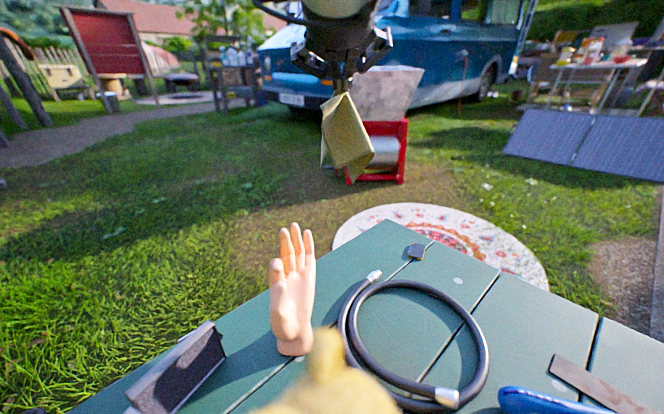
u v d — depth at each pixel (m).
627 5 7.555
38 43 42.261
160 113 4.922
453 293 0.429
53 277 1.287
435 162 2.516
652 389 0.312
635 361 0.337
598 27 4.625
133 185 2.182
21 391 0.863
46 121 4.037
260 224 1.650
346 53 0.333
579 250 1.367
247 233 1.570
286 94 3.473
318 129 3.613
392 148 1.983
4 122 3.928
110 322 1.061
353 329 0.361
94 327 1.010
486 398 0.300
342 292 0.435
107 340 0.987
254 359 0.341
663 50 7.002
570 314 0.393
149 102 6.093
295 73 3.391
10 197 2.026
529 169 2.337
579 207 1.766
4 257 1.396
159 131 3.670
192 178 2.266
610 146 2.276
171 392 0.284
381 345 0.355
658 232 1.521
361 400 0.116
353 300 0.408
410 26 3.126
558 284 1.176
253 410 0.293
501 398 0.280
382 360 0.337
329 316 0.395
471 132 3.422
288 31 3.704
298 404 0.116
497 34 4.708
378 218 1.672
